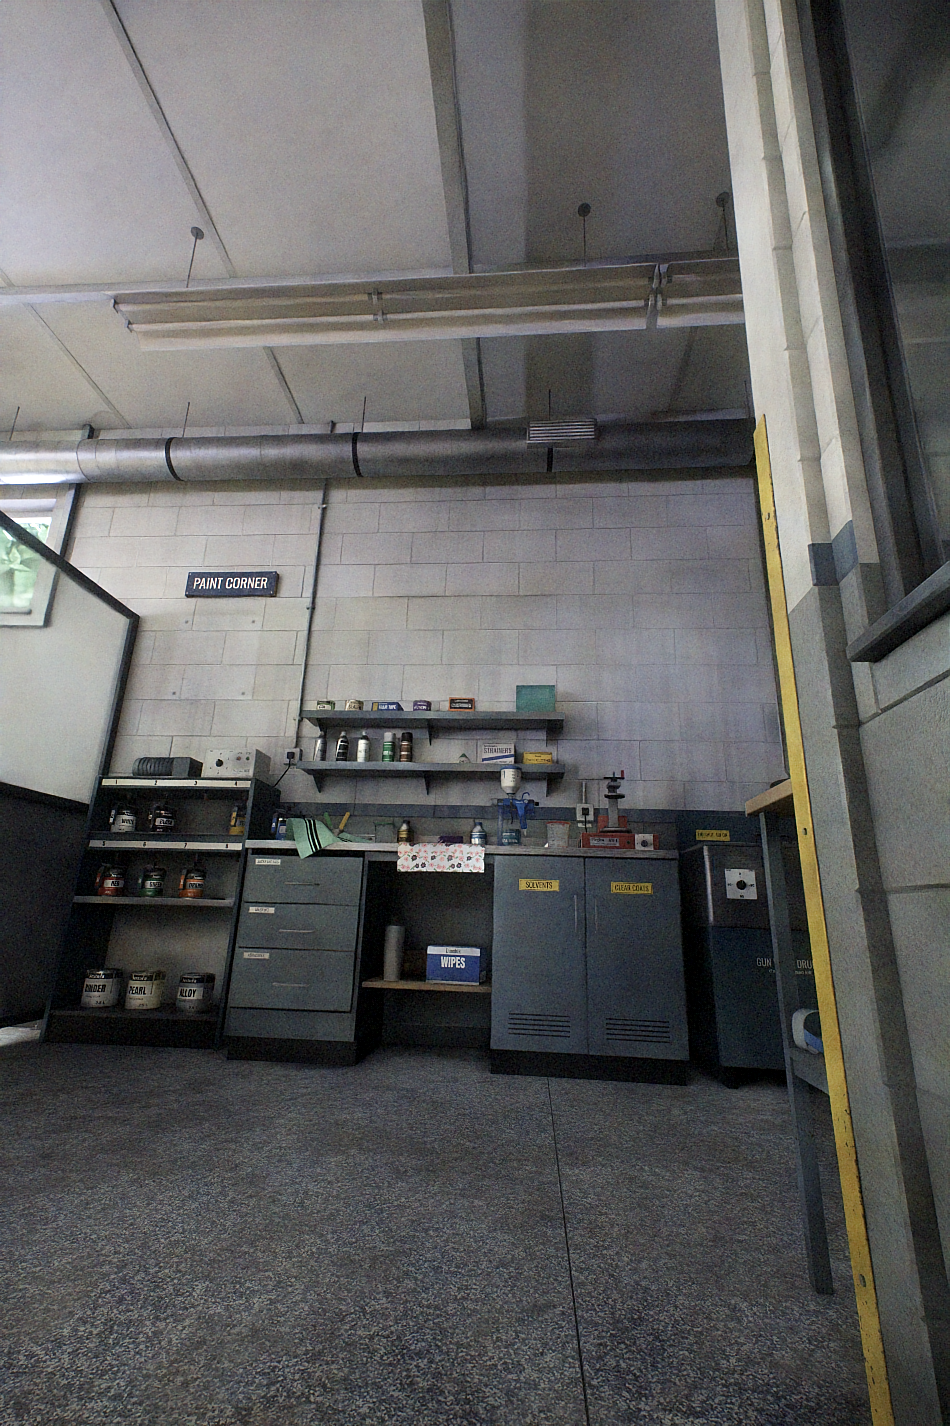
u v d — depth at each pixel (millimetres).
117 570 4120
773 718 3486
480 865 2777
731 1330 1056
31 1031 3245
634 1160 1761
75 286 3434
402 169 2855
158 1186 1507
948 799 708
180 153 2833
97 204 3054
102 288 3414
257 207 3031
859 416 967
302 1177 1575
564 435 3695
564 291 2852
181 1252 1228
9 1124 1902
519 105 2624
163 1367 931
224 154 2830
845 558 941
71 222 3138
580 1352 992
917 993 764
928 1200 744
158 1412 851
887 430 923
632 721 3546
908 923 781
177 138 2783
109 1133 1842
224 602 3986
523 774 3409
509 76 2539
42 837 3261
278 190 2957
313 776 3460
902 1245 747
